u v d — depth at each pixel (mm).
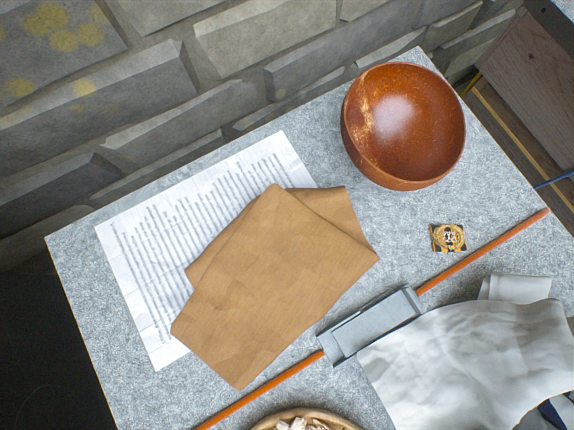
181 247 323
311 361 291
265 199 298
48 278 502
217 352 288
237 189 339
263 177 342
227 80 617
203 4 436
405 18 737
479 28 997
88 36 393
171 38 472
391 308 295
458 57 1123
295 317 291
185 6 427
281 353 299
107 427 455
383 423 285
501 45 492
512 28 465
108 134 578
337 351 296
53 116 467
